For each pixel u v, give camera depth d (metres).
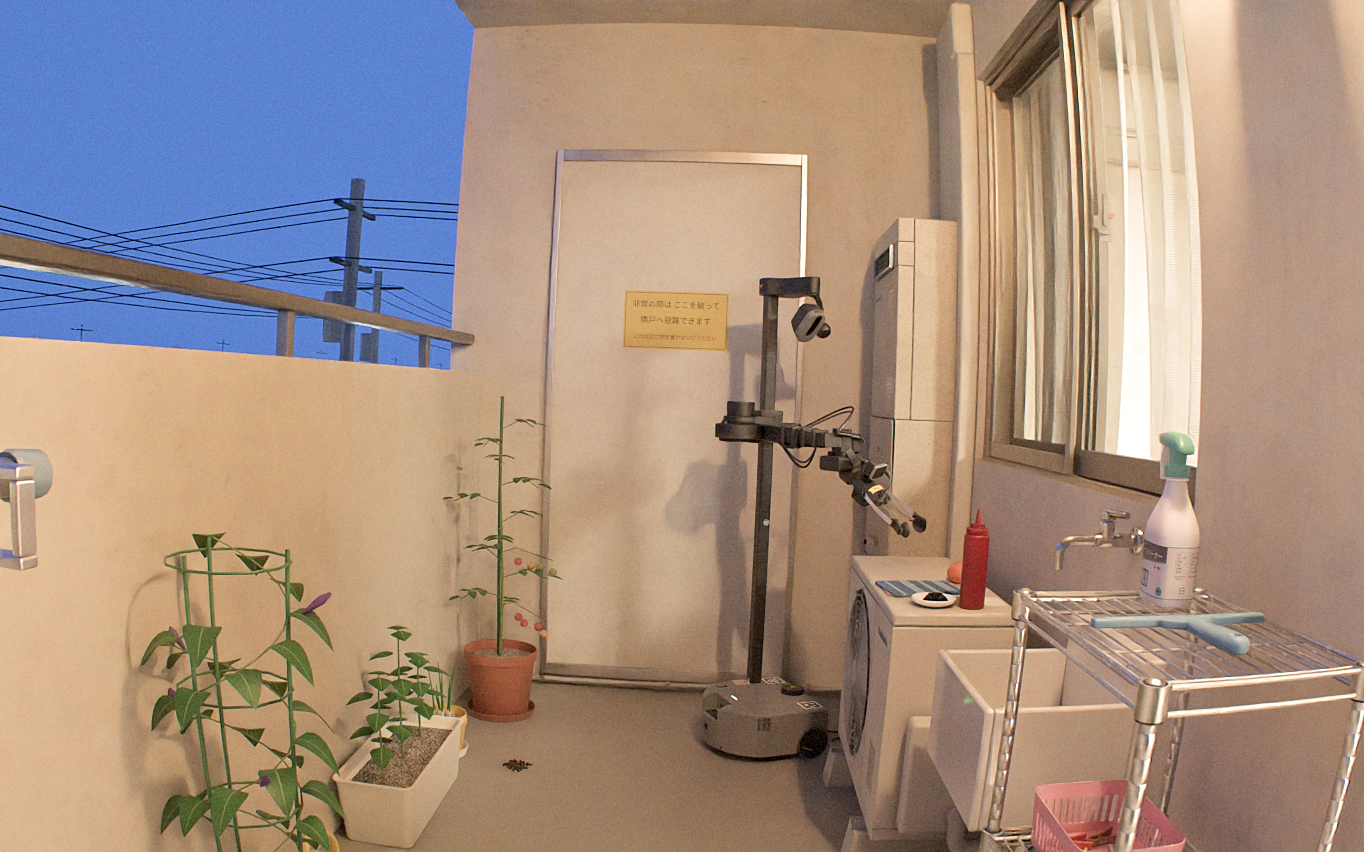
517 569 3.342
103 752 1.129
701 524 3.289
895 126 3.193
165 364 1.331
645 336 3.273
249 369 1.623
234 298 1.603
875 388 3.120
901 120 3.191
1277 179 1.003
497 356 3.314
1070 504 1.839
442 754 2.223
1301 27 0.887
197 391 1.437
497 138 3.281
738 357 3.257
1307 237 0.941
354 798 1.944
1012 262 2.610
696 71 3.228
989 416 2.634
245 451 1.621
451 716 2.621
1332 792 0.728
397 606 2.493
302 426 1.871
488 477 3.334
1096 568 1.666
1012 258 2.610
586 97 3.255
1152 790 1.294
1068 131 1.925
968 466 2.670
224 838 1.471
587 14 3.148
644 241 3.260
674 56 3.230
